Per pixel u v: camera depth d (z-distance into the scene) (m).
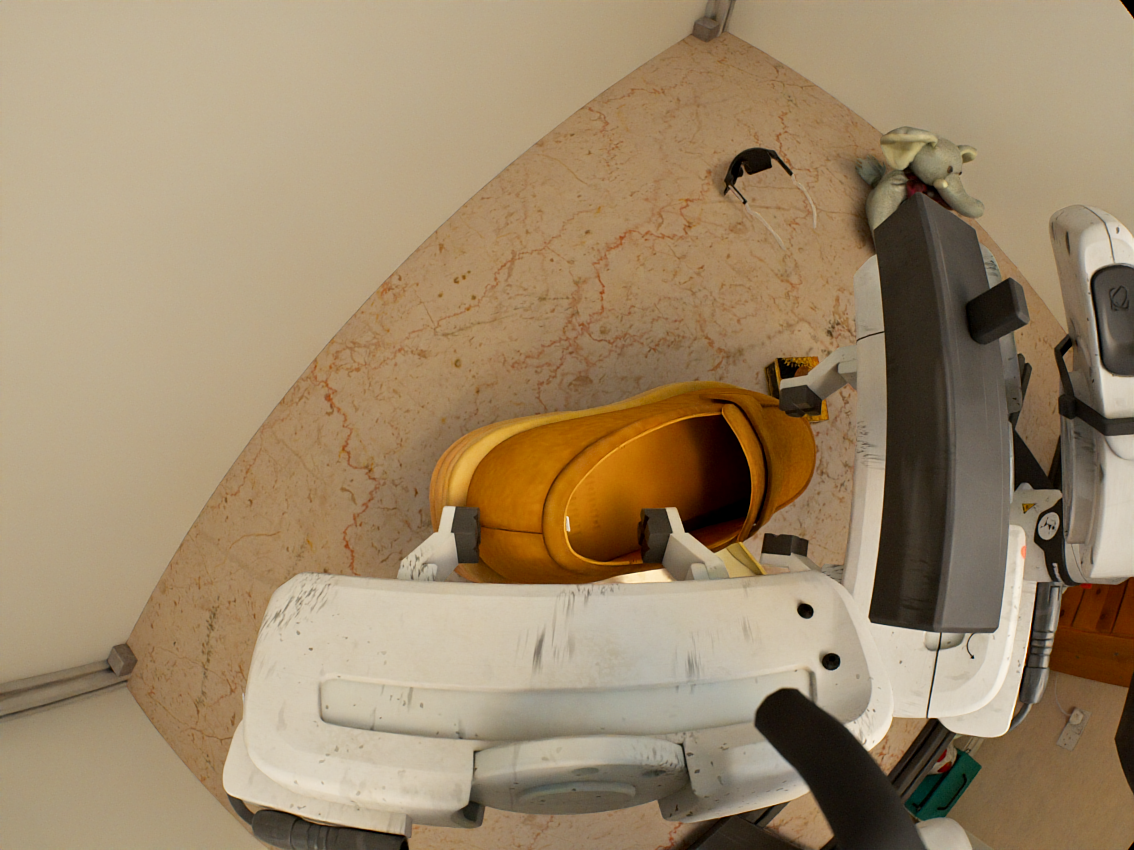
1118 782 0.377
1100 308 0.066
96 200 0.201
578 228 0.611
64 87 0.122
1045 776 0.672
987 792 0.850
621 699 0.117
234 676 0.512
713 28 0.656
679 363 0.578
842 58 0.580
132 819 0.310
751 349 0.580
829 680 0.115
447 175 0.543
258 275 0.405
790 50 0.642
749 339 0.583
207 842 0.383
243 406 0.513
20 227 0.152
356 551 0.543
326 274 0.495
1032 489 0.486
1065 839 0.418
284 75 0.267
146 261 0.277
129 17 0.127
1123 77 0.172
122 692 0.483
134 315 0.296
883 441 0.163
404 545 0.544
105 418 0.321
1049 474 0.538
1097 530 0.077
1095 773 0.487
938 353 0.094
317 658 0.117
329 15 0.251
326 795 0.088
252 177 0.318
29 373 0.216
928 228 0.101
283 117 0.299
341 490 0.556
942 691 0.110
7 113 0.094
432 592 0.141
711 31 0.661
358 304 0.588
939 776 0.984
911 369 0.105
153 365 0.348
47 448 0.264
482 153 0.563
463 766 0.096
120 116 0.176
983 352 0.094
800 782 0.096
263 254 0.392
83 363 0.268
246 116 0.269
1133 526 0.065
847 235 0.611
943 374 0.092
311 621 0.127
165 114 0.207
